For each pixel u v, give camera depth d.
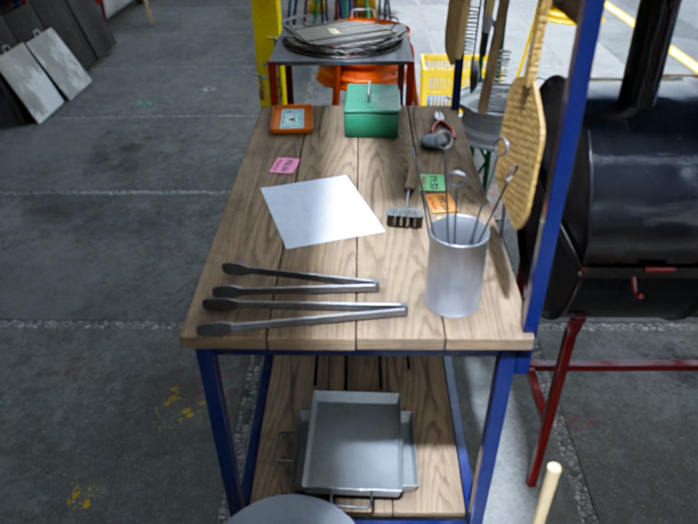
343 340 1.059
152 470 1.790
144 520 1.657
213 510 1.682
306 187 1.504
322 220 1.376
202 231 2.867
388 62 1.940
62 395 2.033
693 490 1.709
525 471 1.775
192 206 3.060
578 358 2.154
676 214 1.188
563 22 3.539
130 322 2.342
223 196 3.140
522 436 1.879
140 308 2.407
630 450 1.828
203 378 1.141
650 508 1.667
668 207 1.186
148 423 1.935
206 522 1.652
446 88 3.959
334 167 1.593
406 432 1.622
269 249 1.285
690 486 1.720
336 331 1.073
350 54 1.997
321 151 1.674
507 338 1.054
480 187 1.498
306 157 1.644
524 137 0.944
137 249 2.749
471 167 1.587
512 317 1.098
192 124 3.924
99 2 5.526
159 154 3.563
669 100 1.252
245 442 1.876
